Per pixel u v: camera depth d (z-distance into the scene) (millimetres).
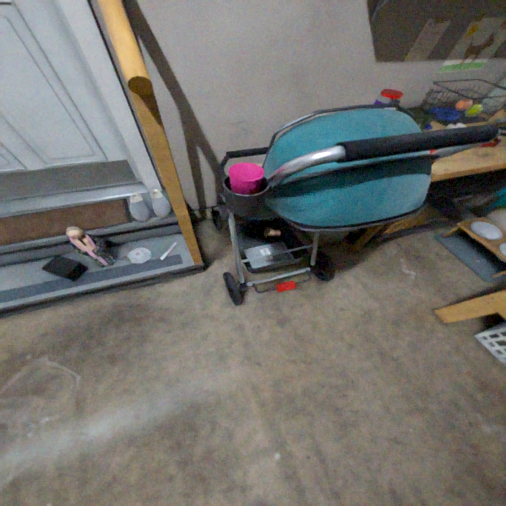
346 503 833
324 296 1331
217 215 1488
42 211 1159
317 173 421
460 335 1233
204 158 1209
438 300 1354
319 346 1161
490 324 1279
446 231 1706
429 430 976
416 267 1491
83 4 631
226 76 902
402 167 449
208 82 902
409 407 1022
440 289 1400
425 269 1485
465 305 1131
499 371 1133
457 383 1091
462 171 939
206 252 1477
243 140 1182
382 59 1023
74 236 937
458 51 1094
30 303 1067
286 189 473
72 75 830
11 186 1124
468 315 1134
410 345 1187
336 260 1492
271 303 1288
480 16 981
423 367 1126
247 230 1404
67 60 791
